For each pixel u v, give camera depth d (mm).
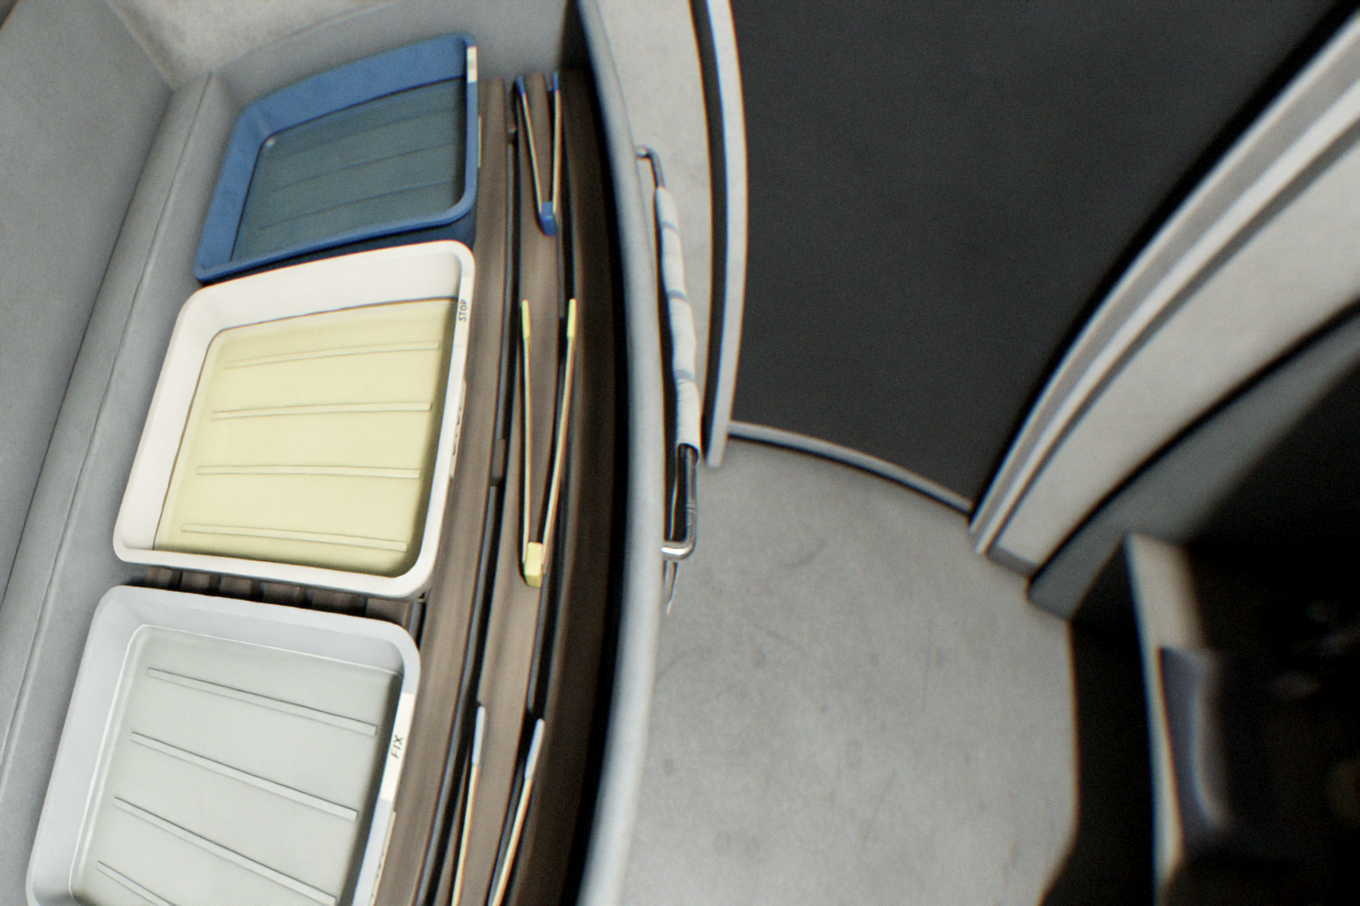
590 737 348
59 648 606
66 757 598
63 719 622
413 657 387
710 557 847
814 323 482
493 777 389
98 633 606
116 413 616
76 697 602
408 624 466
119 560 649
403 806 429
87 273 660
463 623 426
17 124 554
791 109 260
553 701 370
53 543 611
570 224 435
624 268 285
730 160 384
